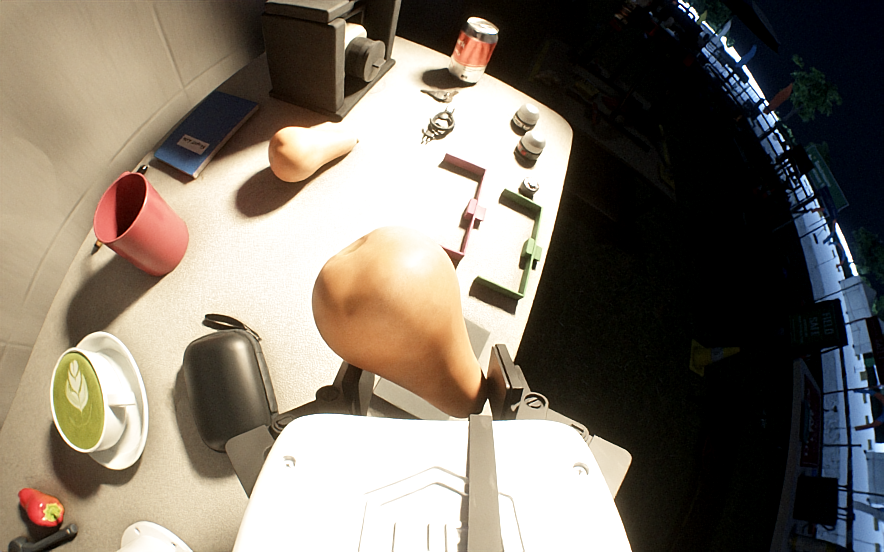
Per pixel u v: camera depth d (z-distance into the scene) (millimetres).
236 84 378
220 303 267
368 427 79
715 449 1147
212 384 203
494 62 1832
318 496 55
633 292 1371
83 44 147
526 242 374
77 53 146
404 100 436
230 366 215
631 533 873
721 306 1304
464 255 337
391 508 55
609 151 955
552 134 496
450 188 390
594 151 1409
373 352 106
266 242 304
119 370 196
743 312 1128
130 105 302
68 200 242
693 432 1155
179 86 394
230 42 448
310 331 284
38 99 121
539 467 67
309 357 274
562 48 1227
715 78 2487
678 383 1244
